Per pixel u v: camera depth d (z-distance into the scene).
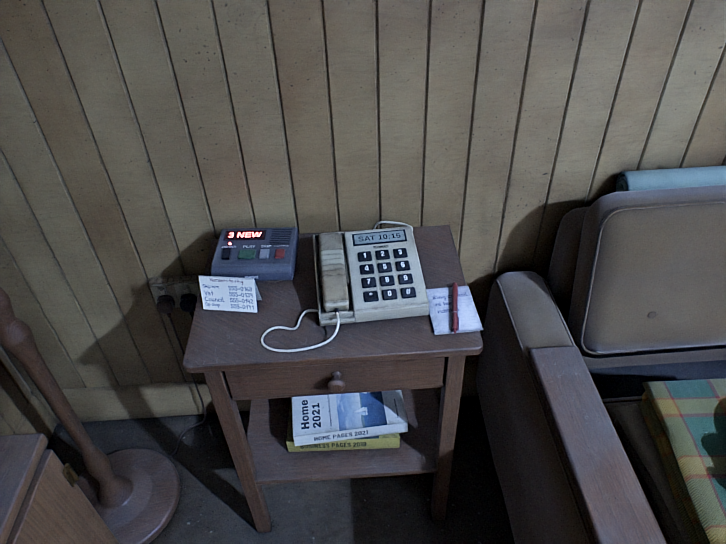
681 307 1.232
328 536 1.480
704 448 0.977
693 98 1.184
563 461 1.023
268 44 1.065
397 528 1.489
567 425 1.042
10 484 0.793
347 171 1.253
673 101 1.186
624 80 1.150
